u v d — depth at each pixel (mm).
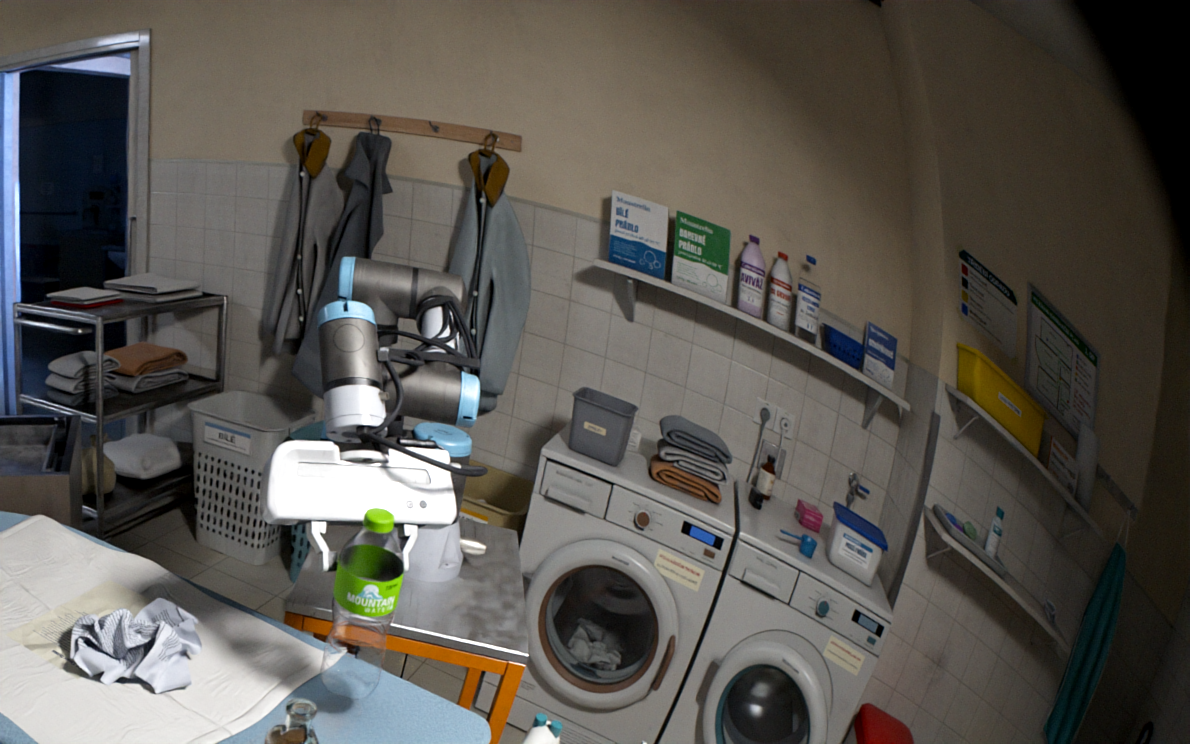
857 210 1017
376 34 1979
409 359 745
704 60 1198
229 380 3091
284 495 714
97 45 2747
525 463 2340
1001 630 751
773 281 1349
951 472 866
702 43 1162
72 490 2226
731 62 1119
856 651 1178
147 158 2871
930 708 1057
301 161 2329
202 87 2549
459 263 2065
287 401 2909
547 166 1832
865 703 1240
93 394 2829
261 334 2893
